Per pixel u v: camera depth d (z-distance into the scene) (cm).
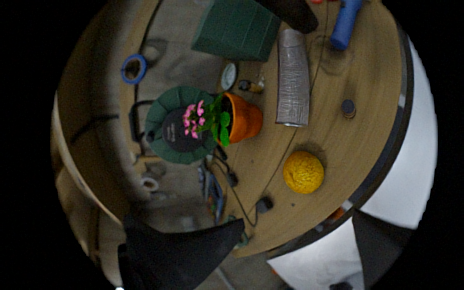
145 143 40.9
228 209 44.8
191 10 20.7
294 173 15.4
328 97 13.0
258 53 19.8
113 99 21.8
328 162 13.8
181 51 31.1
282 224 20.7
